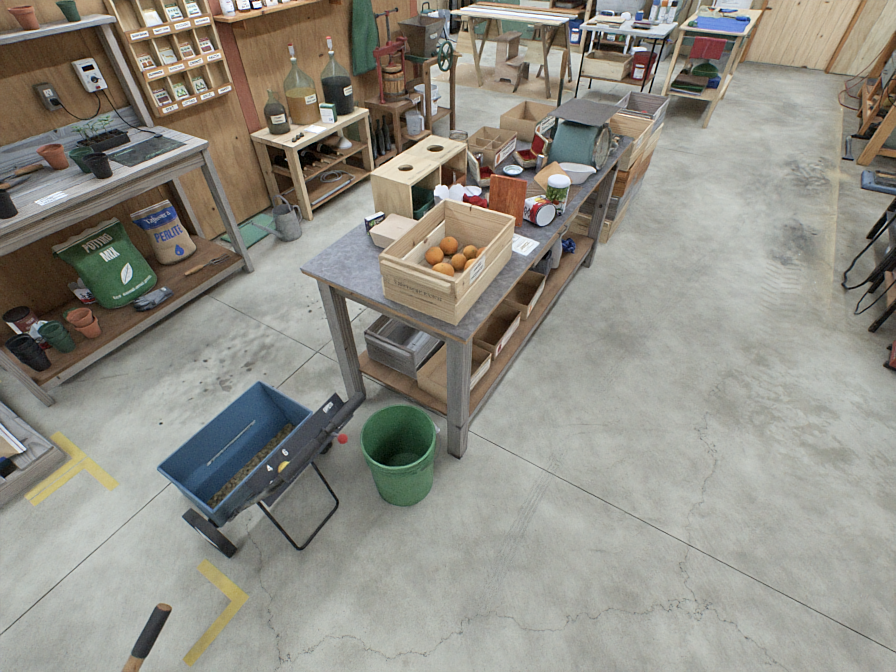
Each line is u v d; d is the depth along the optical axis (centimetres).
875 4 547.7
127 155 240.5
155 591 174.6
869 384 239.4
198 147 249.8
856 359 251.7
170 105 276.6
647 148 341.6
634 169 310.1
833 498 196.2
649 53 505.5
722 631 162.5
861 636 160.8
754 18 461.3
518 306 239.3
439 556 182.0
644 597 170.5
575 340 265.4
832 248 325.5
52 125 239.1
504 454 213.7
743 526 188.4
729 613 166.4
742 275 305.8
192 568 180.3
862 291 292.2
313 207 361.6
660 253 325.0
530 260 176.3
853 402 231.4
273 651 160.4
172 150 244.9
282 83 344.2
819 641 159.9
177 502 199.7
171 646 161.9
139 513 196.4
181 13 268.7
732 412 228.3
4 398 241.9
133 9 248.5
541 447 216.0
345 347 205.7
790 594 170.5
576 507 195.2
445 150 200.7
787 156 432.2
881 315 258.9
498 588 173.5
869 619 164.4
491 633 163.2
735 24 444.0
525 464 209.9
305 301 294.0
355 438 221.1
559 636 162.2
